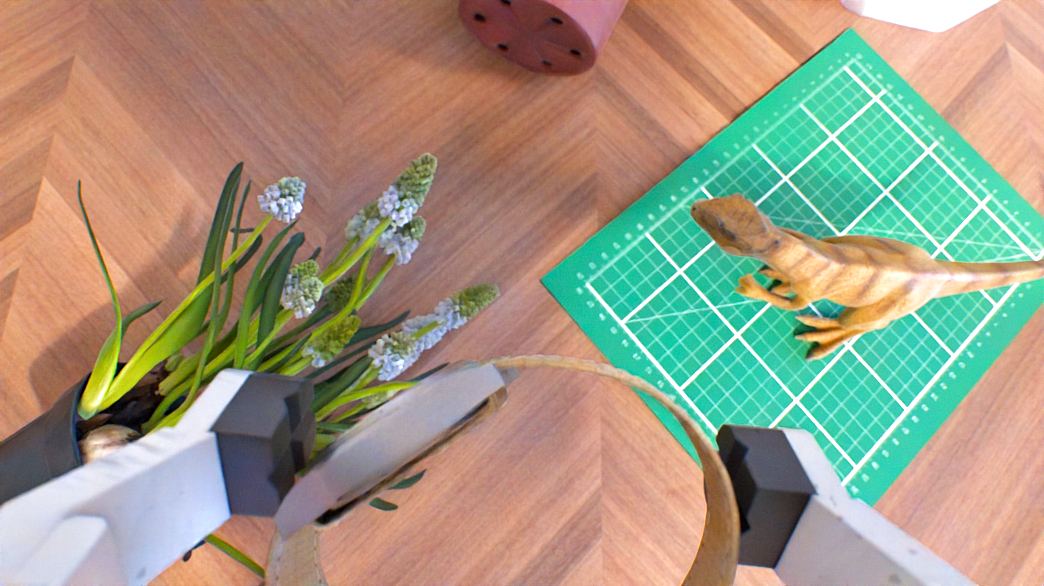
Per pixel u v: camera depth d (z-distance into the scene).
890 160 0.378
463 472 0.301
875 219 0.365
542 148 0.355
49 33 0.338
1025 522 0.328
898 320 0.349
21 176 0.314
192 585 0.273
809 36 0.401
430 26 0.368
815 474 0.089
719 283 0.342
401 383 0.229
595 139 0.360
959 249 0.367
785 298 0.294
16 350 0.291
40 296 0.299
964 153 0.387
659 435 0.317
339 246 0.324
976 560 0.319
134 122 0.329
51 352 0.293
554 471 0.306
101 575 0.066
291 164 0.334
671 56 0.383
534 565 0.293
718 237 0.264
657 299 0.335
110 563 0.067
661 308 0.333
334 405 0.224
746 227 0.251
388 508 0.234
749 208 0.252
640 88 0.374
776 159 0.368
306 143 0.338
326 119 0.343
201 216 0.320
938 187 0.377
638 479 0.310
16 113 0.323
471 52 0.367
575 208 0.347
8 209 0.309
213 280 0.228
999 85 0.410
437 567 0.287
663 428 0.318
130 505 0.075
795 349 0.336
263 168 0.331
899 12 0.400
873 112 0.387
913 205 0.371
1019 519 0.328
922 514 0.322
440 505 0.295
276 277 0.234
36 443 0.215
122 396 0.240
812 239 0.279
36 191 0.313
